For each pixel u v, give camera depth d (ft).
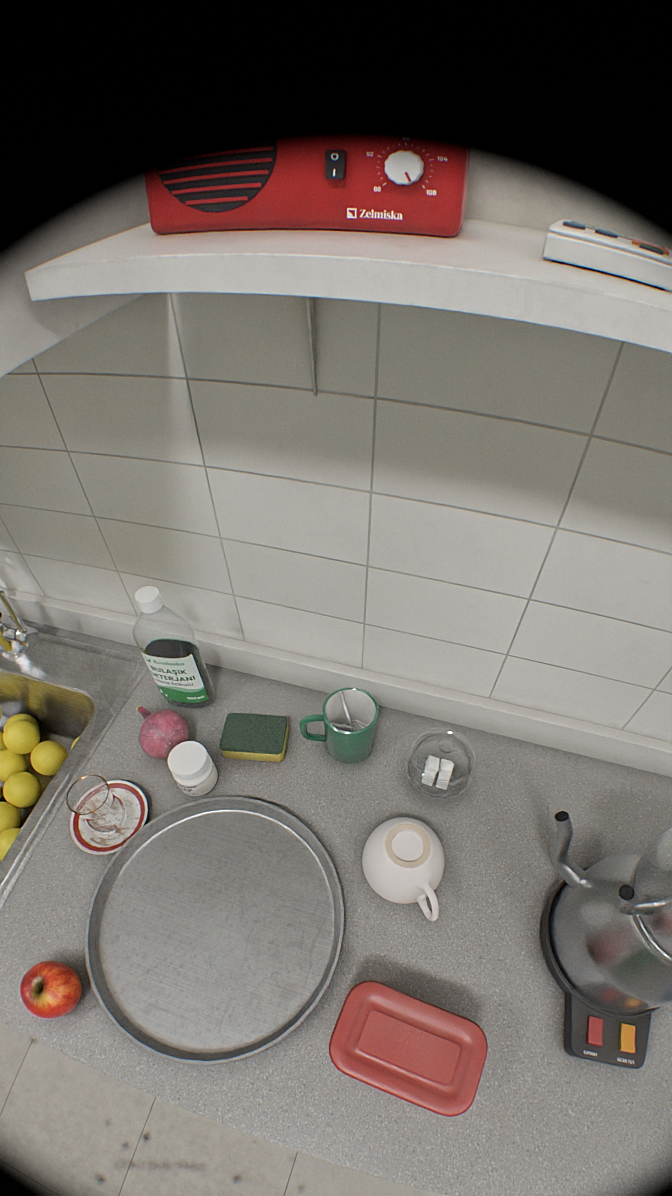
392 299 0.742
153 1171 3.591
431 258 0.714
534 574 1.815
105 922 2.011
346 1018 1.625
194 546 2.195
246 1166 3.658
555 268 0.724
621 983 1.547
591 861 2.185
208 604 2.491
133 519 2.162
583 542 1.653
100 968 1.895
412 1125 1.626
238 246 0.777
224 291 0.792
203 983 1.891
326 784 2.395
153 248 0.811
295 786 2.387
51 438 1.907
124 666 2.792
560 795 2.371
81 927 1.999
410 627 2.217
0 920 1.997
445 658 2.312
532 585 1.856
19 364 0.963
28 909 2.030
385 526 1.837
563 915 1.832
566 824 1.697
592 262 0.720
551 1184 1.494
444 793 2.374
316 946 1.979
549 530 1.658
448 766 2.312
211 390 1.586
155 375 1.586
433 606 2.081
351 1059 1.555
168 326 1.439
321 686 2.677
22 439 1.945
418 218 0.811
